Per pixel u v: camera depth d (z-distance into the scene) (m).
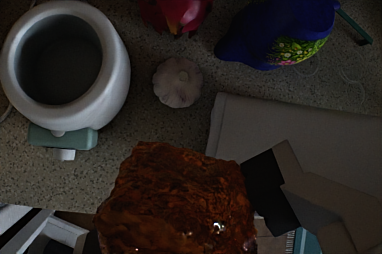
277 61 0.356
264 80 0.418
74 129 0.289
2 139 0.346
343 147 0.320
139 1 0.337
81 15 0.252
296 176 0.071
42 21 0.252
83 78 0.323
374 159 0.309
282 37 0.314
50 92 0.314
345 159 0.318
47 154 0.359
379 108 0.463
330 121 0.322
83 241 0.096
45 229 0.991
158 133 0.388
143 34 0.385
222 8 0.408
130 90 0.381
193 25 0.345
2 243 1.145
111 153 0.375
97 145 0.372
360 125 0.313
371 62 0.461
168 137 0.390
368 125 0.310
